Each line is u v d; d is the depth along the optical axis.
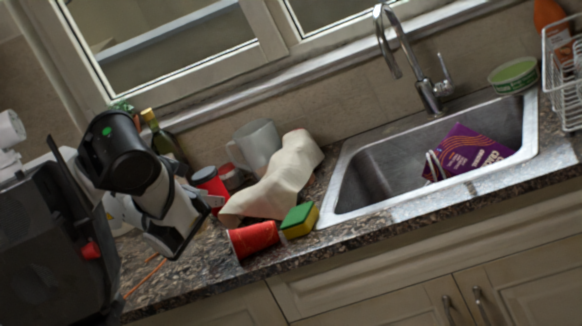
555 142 2.497
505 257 2.533
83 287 2.154
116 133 2.209
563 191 2.441
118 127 2.223
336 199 2.769
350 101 3.078
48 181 2.157
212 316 2.749
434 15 2.949
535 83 2.839
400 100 3.050
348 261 2.614
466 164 2.706
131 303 2.775
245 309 2.725
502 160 2.732
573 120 2.556
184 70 3.213
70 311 2.174
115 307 2.265
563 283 2.538
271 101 3.122
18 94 3.261
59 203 2.160
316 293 2.675
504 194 2.425
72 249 2.118
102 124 2.240
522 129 2.880
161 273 2.858
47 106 3.260
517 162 2.488
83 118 3.323
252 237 2.669
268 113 3.139
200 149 3.227
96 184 2.191
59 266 2.131
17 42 3.191
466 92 3.006
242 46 3.150
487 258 2.543
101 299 2.202
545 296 2.557
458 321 2.626
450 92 2.917
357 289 2.640
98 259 2.225
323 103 3.095
